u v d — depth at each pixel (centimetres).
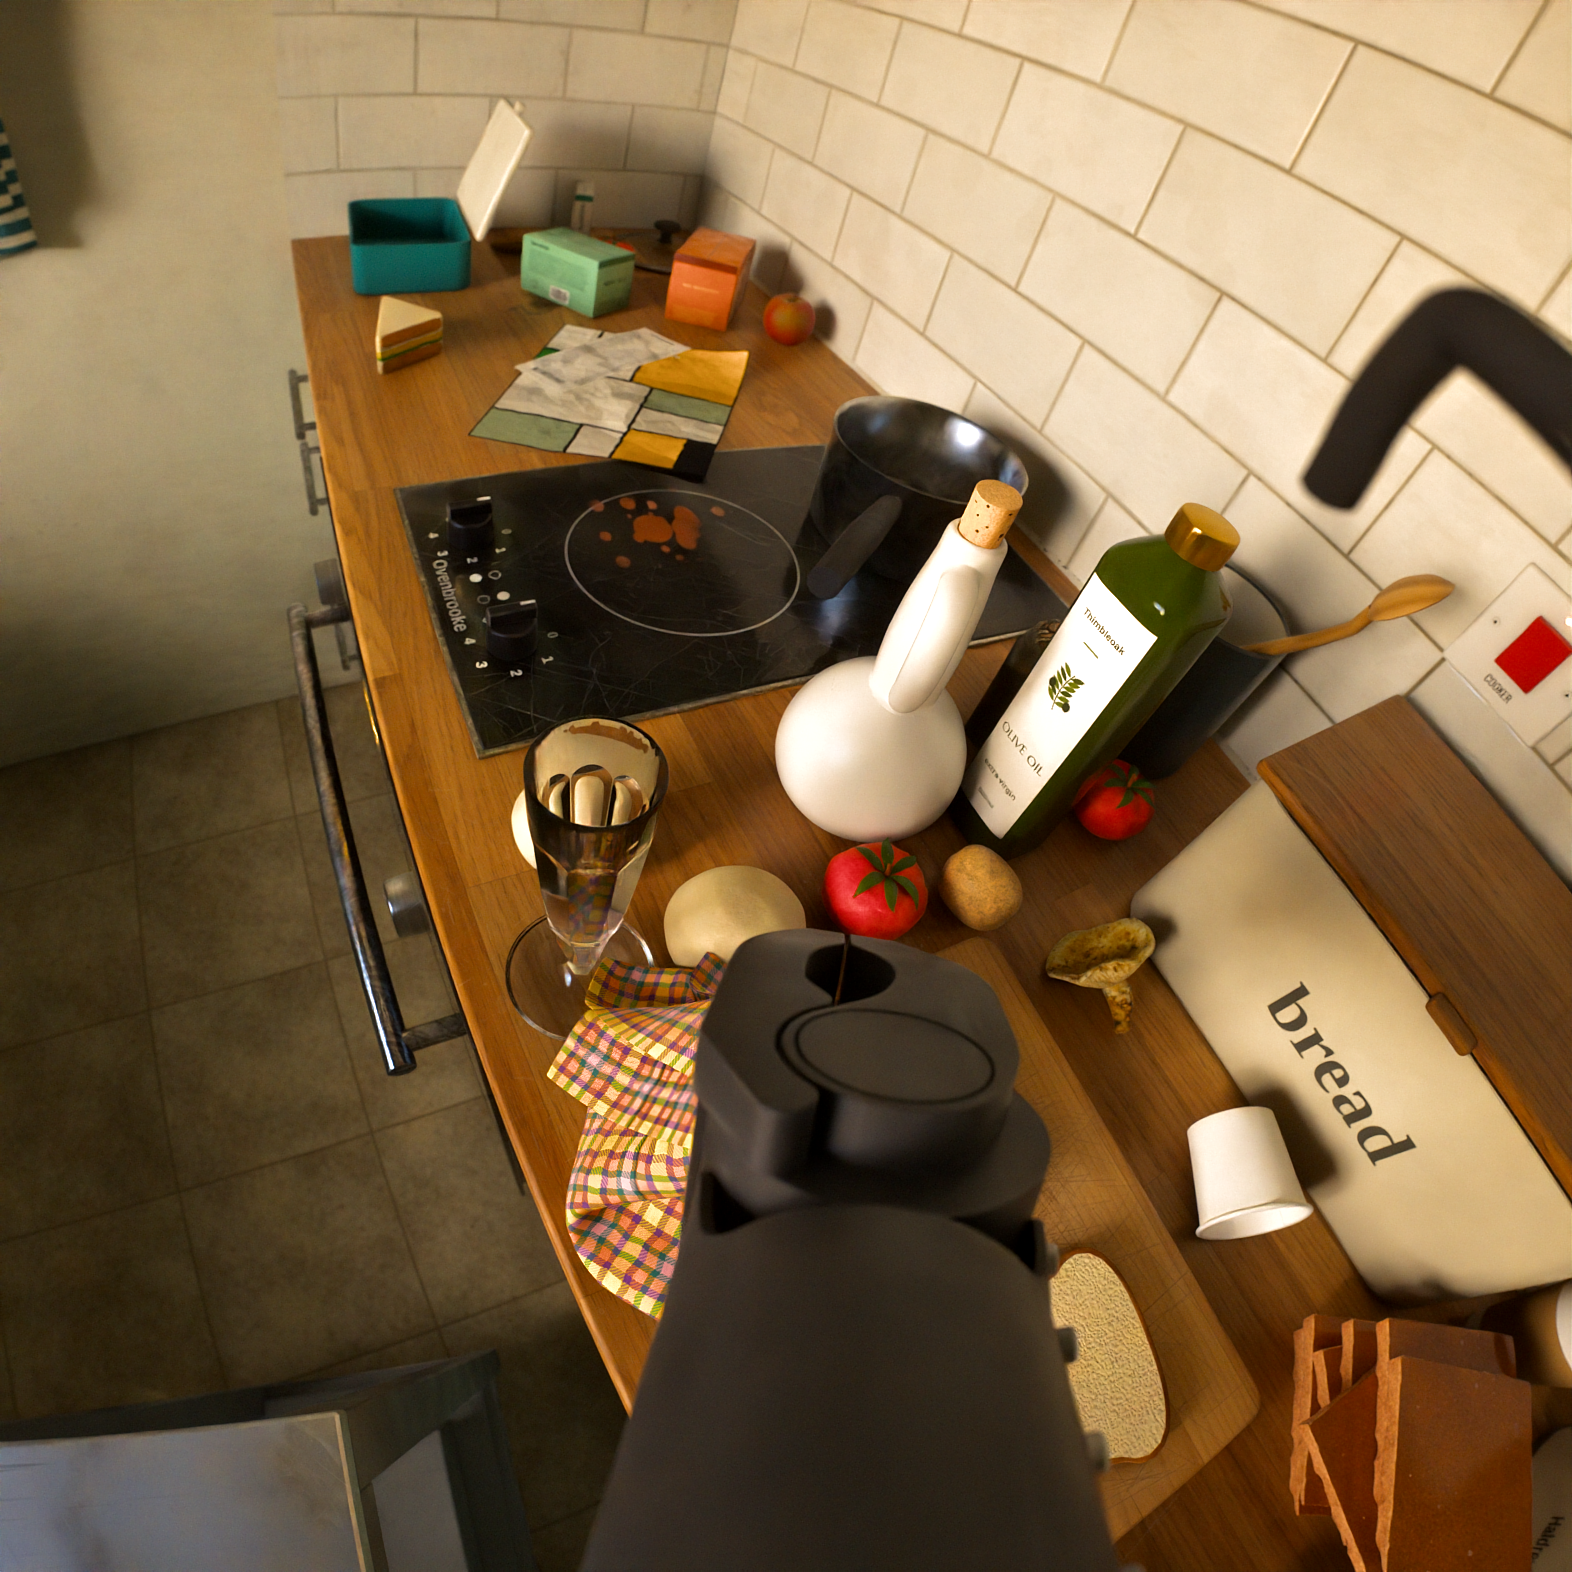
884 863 43.7
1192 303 54.6
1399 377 6.0
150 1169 97.0
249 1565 21.5
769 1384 8.1
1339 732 41.7
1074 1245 35.1
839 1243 10.4
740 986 16.9
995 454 68.5
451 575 55.3
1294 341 48.8
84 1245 87.7
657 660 54.4
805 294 96.9
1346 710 53.4
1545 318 34.5
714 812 48.6
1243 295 50.9
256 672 145.0
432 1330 95.1
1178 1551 27.6
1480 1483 24.4
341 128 81.9
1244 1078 43.3
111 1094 101.4
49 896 116.2
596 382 77.4
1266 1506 29.2
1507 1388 27.3
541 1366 95.6
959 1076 14.0
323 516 127.3
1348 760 40.3
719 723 53.0
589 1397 94.3
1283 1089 40.9
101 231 76.8
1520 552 39.9
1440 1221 32.8
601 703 51.1
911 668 37.2
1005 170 65.0
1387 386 6.2
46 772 129.4
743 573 62.0
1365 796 38.7
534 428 69.8
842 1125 13.0
